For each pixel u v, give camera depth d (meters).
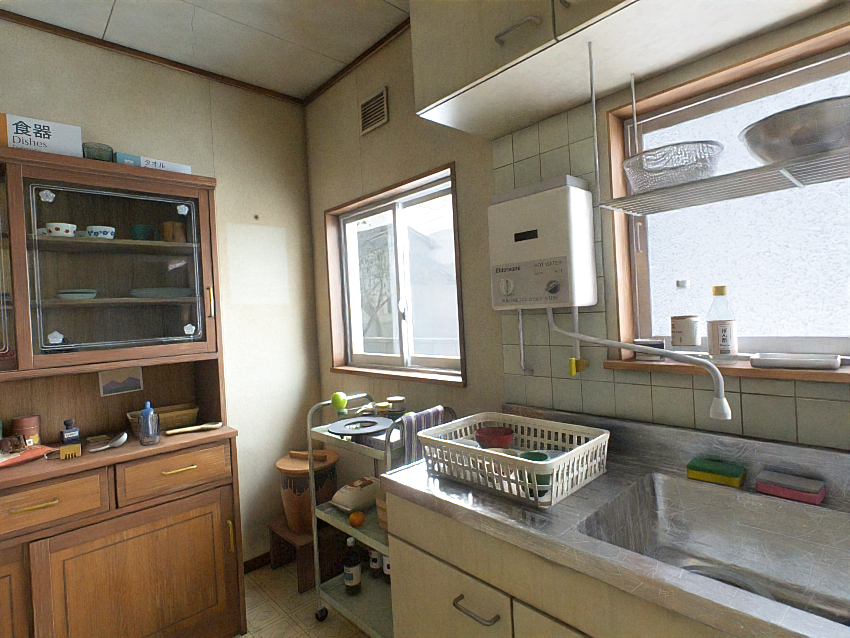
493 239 1.404
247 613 1.893
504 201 1.384
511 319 1.527
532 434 1.296
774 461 0.996
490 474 1.034
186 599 1.639
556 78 1.148
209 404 1.921
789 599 0.876
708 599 0.632
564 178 1.233
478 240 1.625
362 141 2.110
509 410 1.518
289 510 2.115
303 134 2.477
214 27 1.820
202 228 1.798
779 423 1.007
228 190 2.194
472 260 1.650
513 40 1.055
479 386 1.652
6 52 1.667
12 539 1.327
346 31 1.891
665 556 1.044
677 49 1.044
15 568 1.351
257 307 2.272
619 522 0.988
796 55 1.007
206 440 1.680
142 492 1.545
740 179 0.850
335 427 1.654
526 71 1.106
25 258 1.436
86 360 1.533
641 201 0.984
